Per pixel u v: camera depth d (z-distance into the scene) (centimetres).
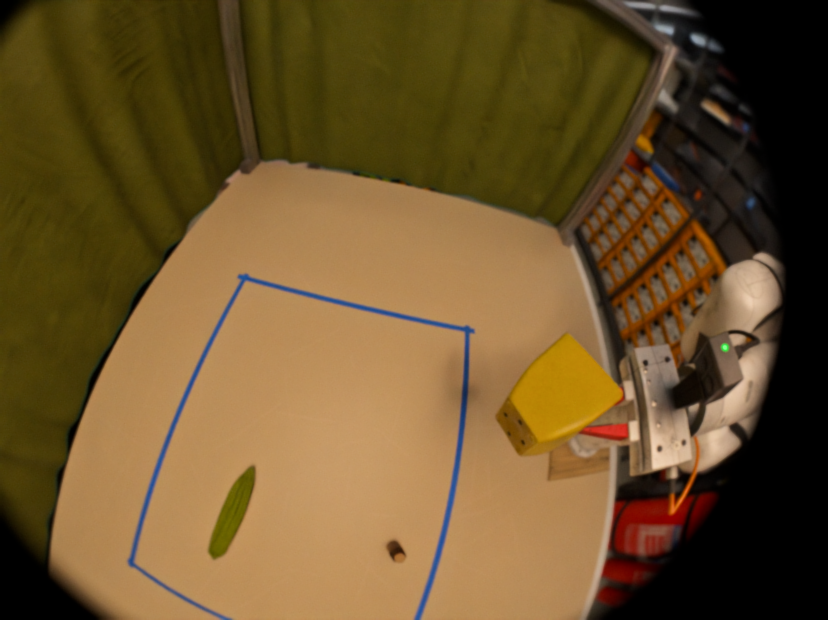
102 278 37.8
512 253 63.4
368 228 65.2
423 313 51.2
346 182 77.3
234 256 57.5
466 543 24.0
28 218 18.7
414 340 47.6
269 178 77.4
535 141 54.6
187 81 44.0
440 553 23.3
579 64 33.8
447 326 49.5
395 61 50.5
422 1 36.0
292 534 25.4
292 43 50.4
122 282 44.1
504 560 20.5
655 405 9.9
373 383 42.3
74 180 26.7
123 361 38.9
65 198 26.0
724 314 7.1
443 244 63.4
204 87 51.2
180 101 44.2
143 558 15.8
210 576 17.6
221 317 47.8
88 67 19.8
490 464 32.8
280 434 35.8
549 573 15.8
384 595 18.6
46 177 20.8
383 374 43.3
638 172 113.5
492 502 28.3
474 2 33.3
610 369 106.3
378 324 49.3
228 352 43.6
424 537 25.5
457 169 69.3
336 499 29.8
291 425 36.9
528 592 14.2
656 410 9.6
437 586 19.0
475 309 52.2
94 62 20.2
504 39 37.6
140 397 35.4
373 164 77.6
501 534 24.1
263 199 70.7
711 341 5.8
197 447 32.3
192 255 57.0
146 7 22.5
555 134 51.1
